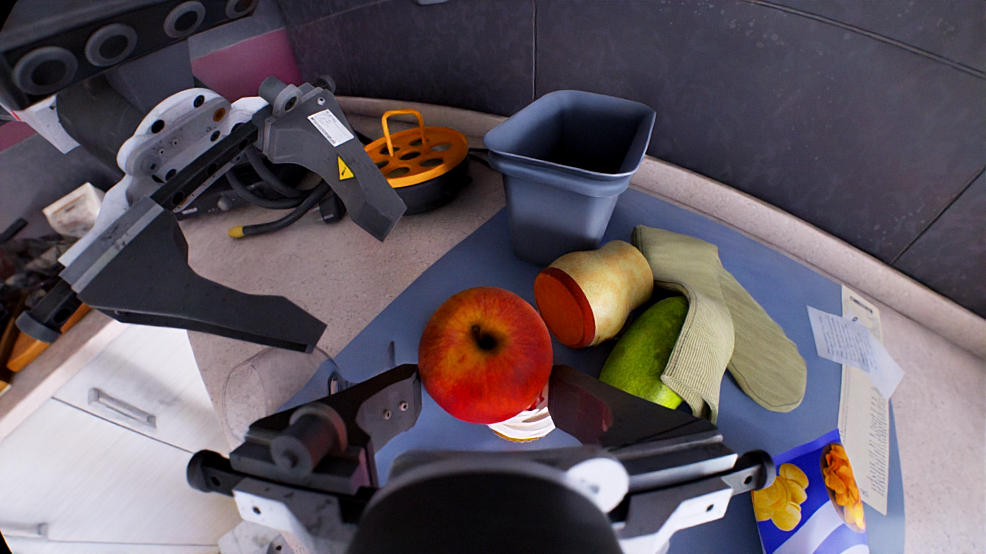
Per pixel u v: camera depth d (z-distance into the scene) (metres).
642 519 0.056
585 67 0.387
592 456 0.055
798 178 0.295
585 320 0.218
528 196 0.266
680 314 0.217
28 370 0.231
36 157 0.331
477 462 0.050
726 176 0.363
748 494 0.170
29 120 0.050
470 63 0.491
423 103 0.619
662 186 0.421
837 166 0.251
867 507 0.137
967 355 0.198
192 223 0.468
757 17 0.218
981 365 0.184
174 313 0.070
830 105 0.221
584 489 0.051
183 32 0.058
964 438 0.143
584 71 0.392
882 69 0.165
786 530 0.118
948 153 0.155
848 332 0.248
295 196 0.414
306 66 0.790
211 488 0.059
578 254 0.241
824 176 0.269
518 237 0.315
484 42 0.446
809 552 0.105
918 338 0.228
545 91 0.452
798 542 0.111
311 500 0.058
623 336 0.233
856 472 0.157
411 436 0.223
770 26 0.215
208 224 0.456
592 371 0.255
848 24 0.164
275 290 0.333
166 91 0.068
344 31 0.597
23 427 0.206
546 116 0.326
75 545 0.272
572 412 0.129
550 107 0.332
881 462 0.156
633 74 0.354
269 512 0.055
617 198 0.391
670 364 0.187
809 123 0.249
